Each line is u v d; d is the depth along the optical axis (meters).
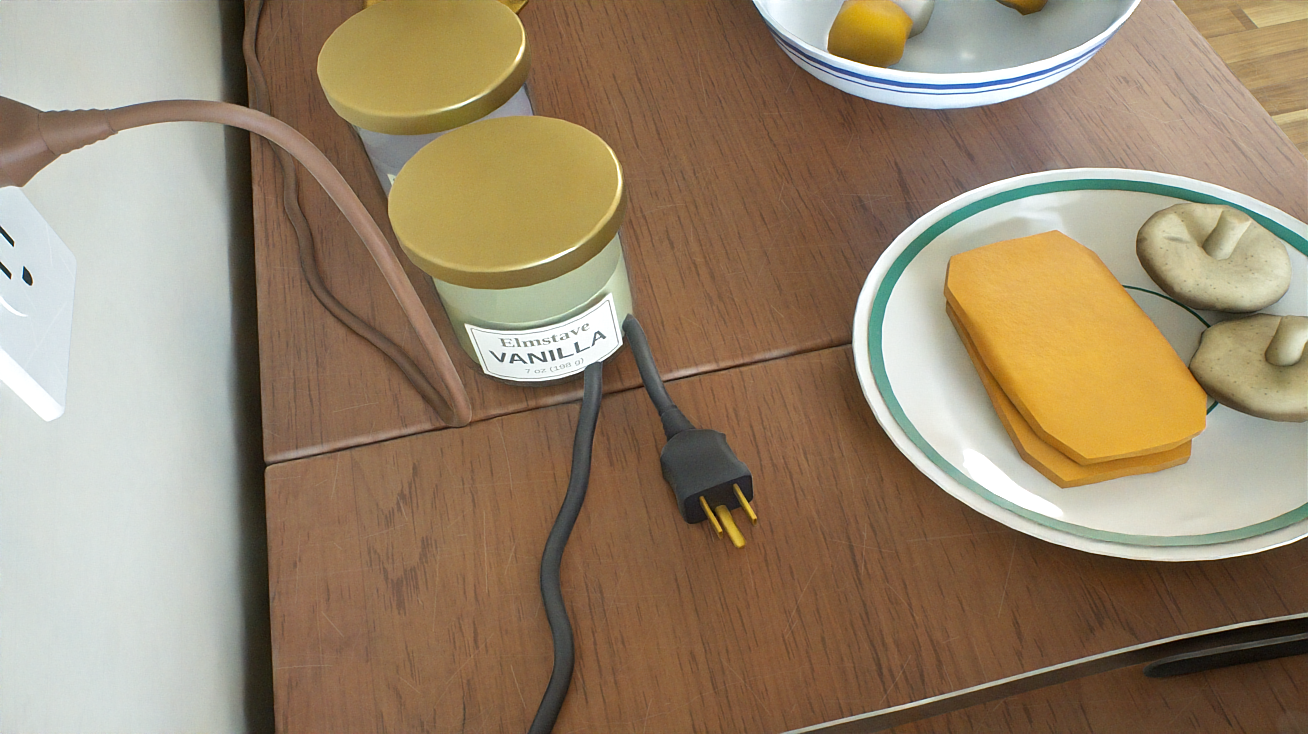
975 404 0.451
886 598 0.415
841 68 0.501
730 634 0.413
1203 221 0.469
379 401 0.488
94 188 0.422
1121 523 0.409
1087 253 0.474
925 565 0.421
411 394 0.488
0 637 0.288
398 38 0.491
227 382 0.514
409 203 0.433
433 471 0.465
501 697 0.407
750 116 0.568
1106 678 0.391
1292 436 0.428
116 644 0.347
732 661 0.407
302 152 0.315
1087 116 0.546
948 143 0.545
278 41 0.639
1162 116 0.542
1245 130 0.532
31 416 0.332
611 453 0.462
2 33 0.380
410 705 0.409
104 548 0.356
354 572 0.442
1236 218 0.448
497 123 0.455
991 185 0.504
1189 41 0.570
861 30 0.540
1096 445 0.417
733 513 0.441
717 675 0.404
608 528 0.442
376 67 0.481
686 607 0.420
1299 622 0.379
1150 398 0.430
